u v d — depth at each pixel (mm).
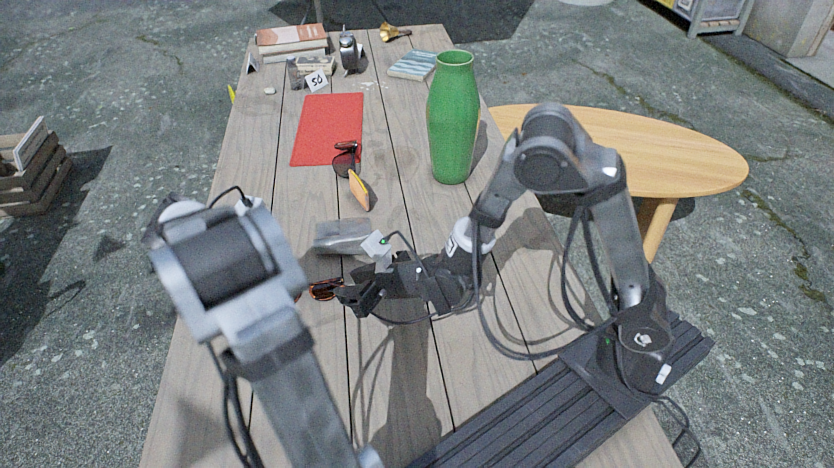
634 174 1717
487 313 883
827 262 1978
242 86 1579
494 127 1361
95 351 1727
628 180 1692
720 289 1883
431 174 1202
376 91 1536
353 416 742
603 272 1961
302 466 407
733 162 1760
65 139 2797
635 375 697
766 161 2507
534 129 523
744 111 2889
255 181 1194
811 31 3318
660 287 665
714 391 1570
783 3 3399
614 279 612
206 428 732
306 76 1520
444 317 878
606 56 3505
